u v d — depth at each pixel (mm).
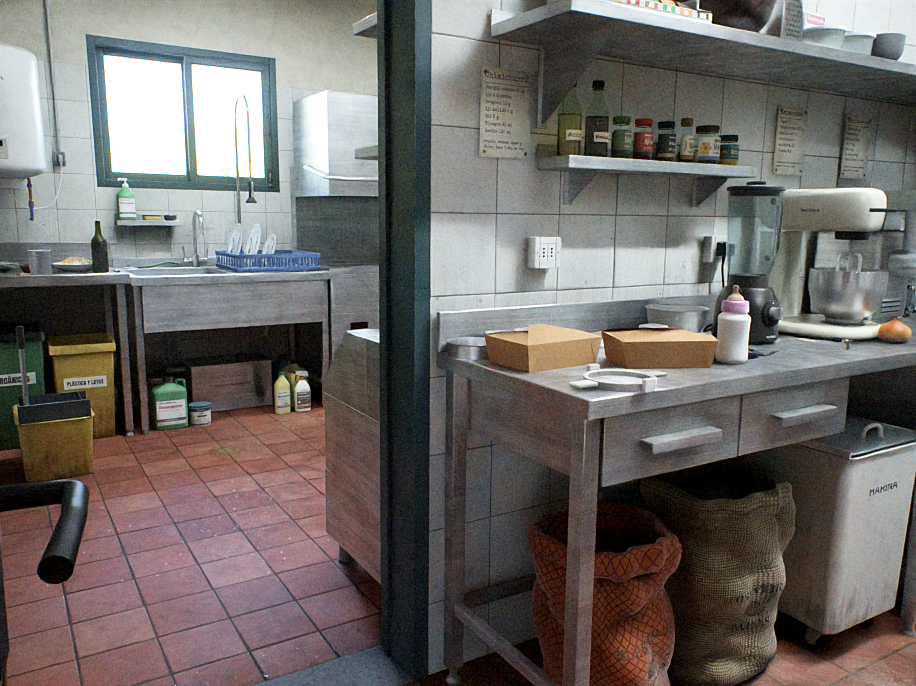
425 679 1997
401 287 1868
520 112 1878
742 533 1873
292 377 4739
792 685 1998
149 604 2365
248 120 4506
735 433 1652
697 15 1771
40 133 3976
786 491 1988
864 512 2040
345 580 2527
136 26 4435
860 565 2078
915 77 2260
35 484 510
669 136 2043
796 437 1772
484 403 1796
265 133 4920
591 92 1998
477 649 2086
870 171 2705
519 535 2103
